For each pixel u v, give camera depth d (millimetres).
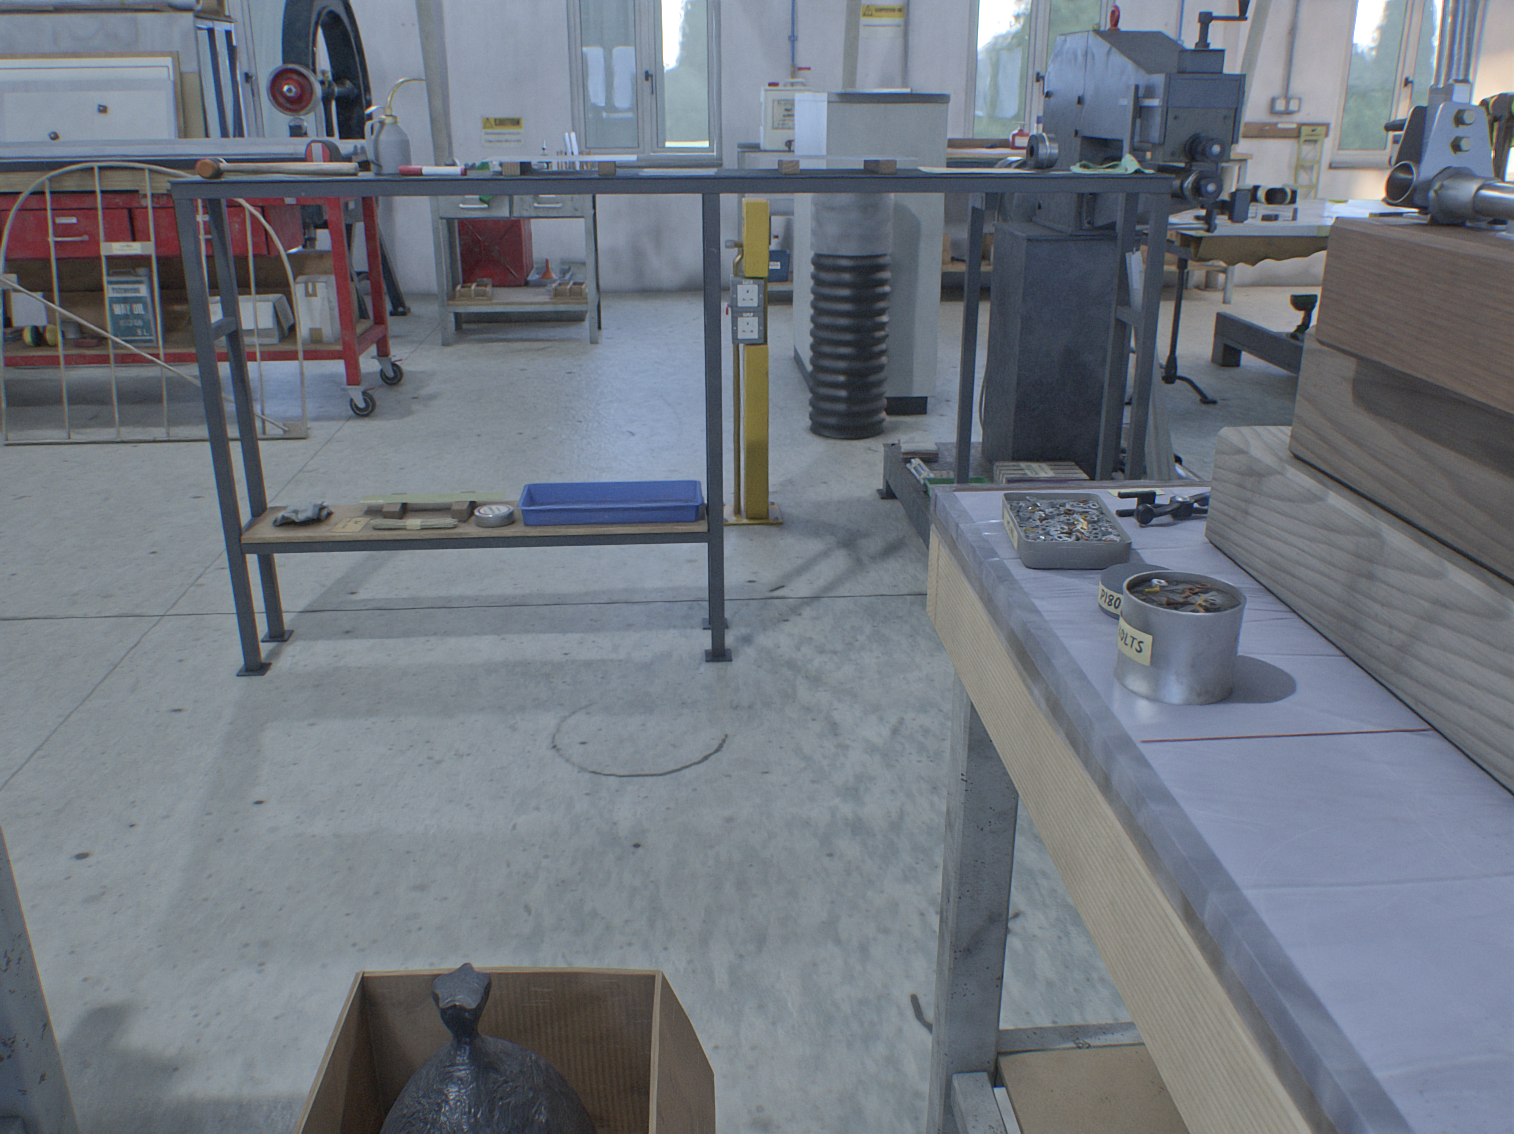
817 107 4874
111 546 3570
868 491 4067
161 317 4932
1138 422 2746
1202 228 2929
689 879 2064
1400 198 760
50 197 4607
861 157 2587
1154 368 2768
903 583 3307
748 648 2921
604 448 4552
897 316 4884
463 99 7634
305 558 3479
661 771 2392
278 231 4813
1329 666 824
